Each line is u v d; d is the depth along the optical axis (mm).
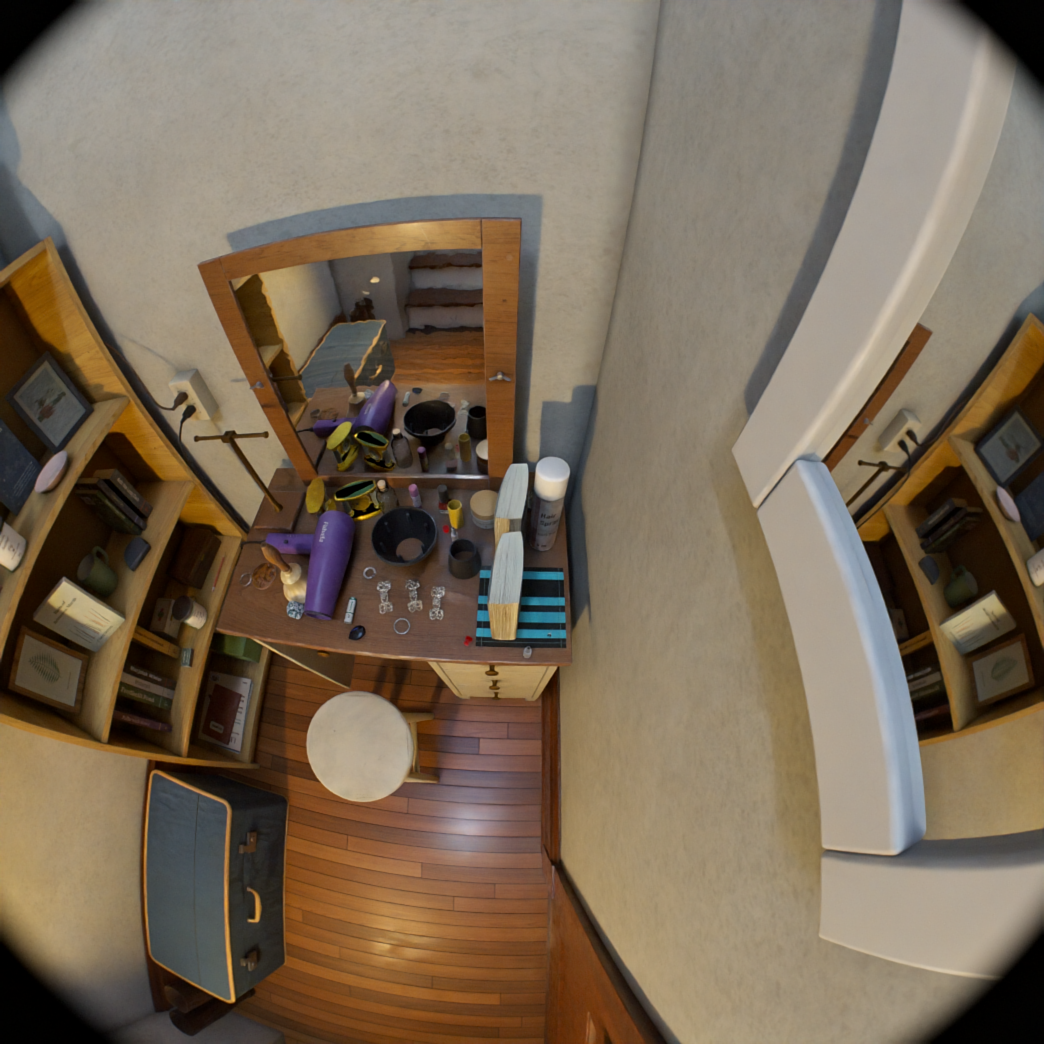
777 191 150
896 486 99
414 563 661
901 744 76
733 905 144
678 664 311
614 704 494
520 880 881
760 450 177
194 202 352
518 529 602
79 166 201
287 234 438
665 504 369
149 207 328
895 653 92
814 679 124
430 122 331
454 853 928
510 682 905
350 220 437
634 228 423
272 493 783
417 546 744
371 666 1284
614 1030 167
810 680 126
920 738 70
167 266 427
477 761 1117
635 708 408
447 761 1112
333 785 702
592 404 735
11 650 347
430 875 875
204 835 602
